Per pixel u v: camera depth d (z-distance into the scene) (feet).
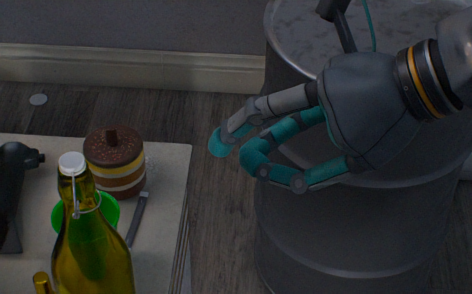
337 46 4.797
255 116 1.907
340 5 1.941
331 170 1.937
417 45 1.791
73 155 2.250
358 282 5.590
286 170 2.021
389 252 5.372
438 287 6.284
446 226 5.836
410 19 5.032
